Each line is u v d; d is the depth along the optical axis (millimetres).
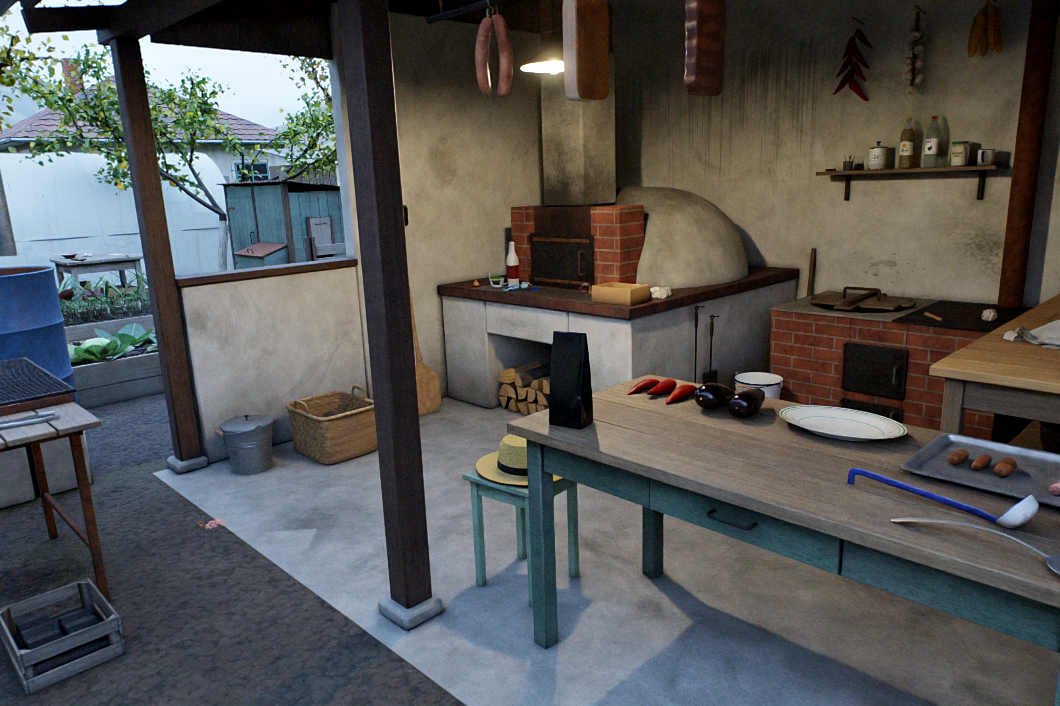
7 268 3940
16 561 3108
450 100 4898
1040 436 3160
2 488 3617
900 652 2305
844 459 1865
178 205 10777
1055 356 2680
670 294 4169
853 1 4577
